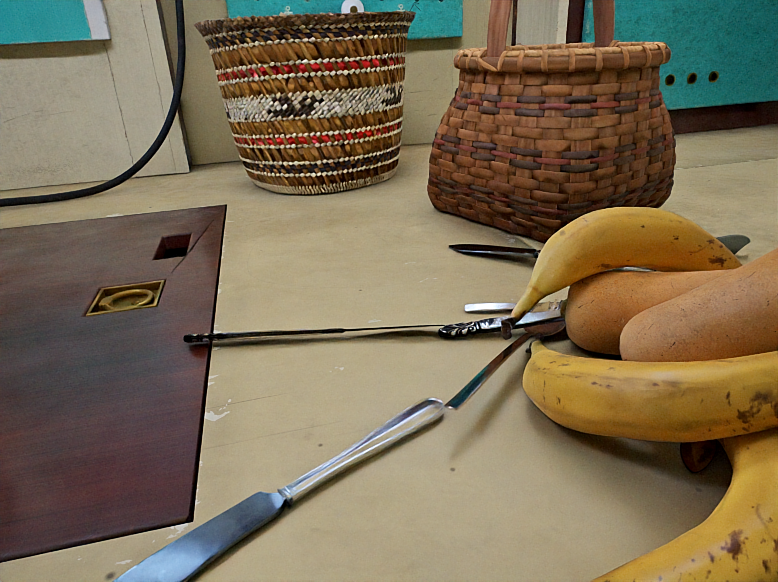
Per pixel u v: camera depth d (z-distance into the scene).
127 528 0.224
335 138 0.650
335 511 0.226
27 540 0.221
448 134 0.544
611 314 0.297
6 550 0.217
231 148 0.897
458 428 0.269
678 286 0.289
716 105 0.908
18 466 0.261
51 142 0.785
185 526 0.224
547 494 0.228
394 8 0.851
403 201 0.642
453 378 0.308
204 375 0.325
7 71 0.740
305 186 0.679
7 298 0.442
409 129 0.952
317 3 0.824
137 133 0.806
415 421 0.268
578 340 0.315
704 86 0.888
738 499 0.186
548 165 0.459
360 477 0.243
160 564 0.202
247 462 0.256
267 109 0.635
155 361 0.342
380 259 0.479
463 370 0.315
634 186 0.488
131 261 0.505
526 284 0.418
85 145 0.797
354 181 0.693
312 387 0.308
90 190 0.730
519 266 0.450
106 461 0.261
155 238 0.563
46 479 0.252
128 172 0.752
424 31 0.874
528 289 0.314
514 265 0.452
